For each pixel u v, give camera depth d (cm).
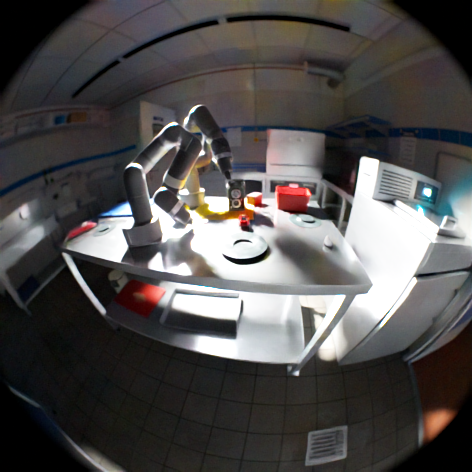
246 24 69.9
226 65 163.5
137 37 57.1
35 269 111.4
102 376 61.8
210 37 90.2
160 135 49.7
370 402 45.2
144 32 53.7
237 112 205.2
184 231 61.8
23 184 81.0
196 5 35.4
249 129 216.7
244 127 216.1
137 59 97.5
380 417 31.6
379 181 62.4
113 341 91.0
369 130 127.2
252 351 76.2
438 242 29.1
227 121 214.3
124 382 64.3
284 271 40.5
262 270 41.3
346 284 34.4
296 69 147.7
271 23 65.8
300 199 73.2
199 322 93.1
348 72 122.7
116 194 289.9
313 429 42.4
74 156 167.4
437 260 31.8
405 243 42.9
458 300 30.9
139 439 30.4
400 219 46.2
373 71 74.0
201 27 66.1
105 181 253.3
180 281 42.0
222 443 39.7
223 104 200.7
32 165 89.4
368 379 60.7
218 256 47.1
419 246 35.1
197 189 85.9
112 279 119.7
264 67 153.7
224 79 178.2
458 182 33.9
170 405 58.5
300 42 92.7
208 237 57.1
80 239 58.9
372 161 62.7
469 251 24.4
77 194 192.5
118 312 92.8
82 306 113.6
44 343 57.2
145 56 97.6
